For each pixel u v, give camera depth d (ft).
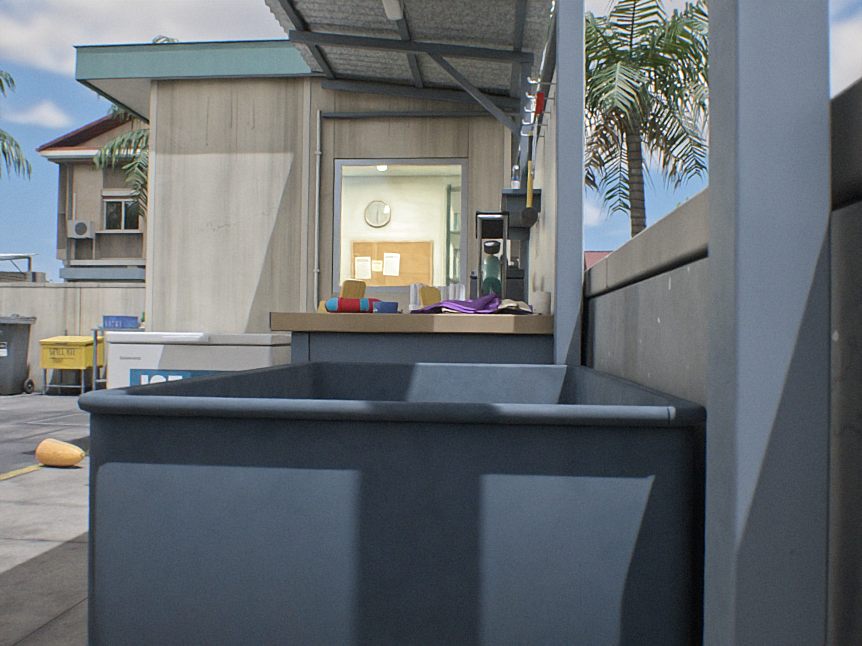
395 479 1.918
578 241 4.650
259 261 14.129
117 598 1.974
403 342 5.039
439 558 1.905
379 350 5.052
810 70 1.215
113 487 1.980
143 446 1.975
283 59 13.825
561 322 4.649
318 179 13.973
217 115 14.250
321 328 5.007
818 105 1.213
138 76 14.054
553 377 4.446
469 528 1.900
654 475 1.864
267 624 1.939
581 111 4.662
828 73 1.213
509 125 11.258
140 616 1.968
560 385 4.442
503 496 1.894
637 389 2.564
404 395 4.518
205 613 1.953
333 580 1.926
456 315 4.935
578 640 1.872
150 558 1.968
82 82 14.342
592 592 1.872
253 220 14.153
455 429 1.907
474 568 1.897
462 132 13.854
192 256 14.239
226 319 14.162
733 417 1.221
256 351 12.028
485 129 13.819
